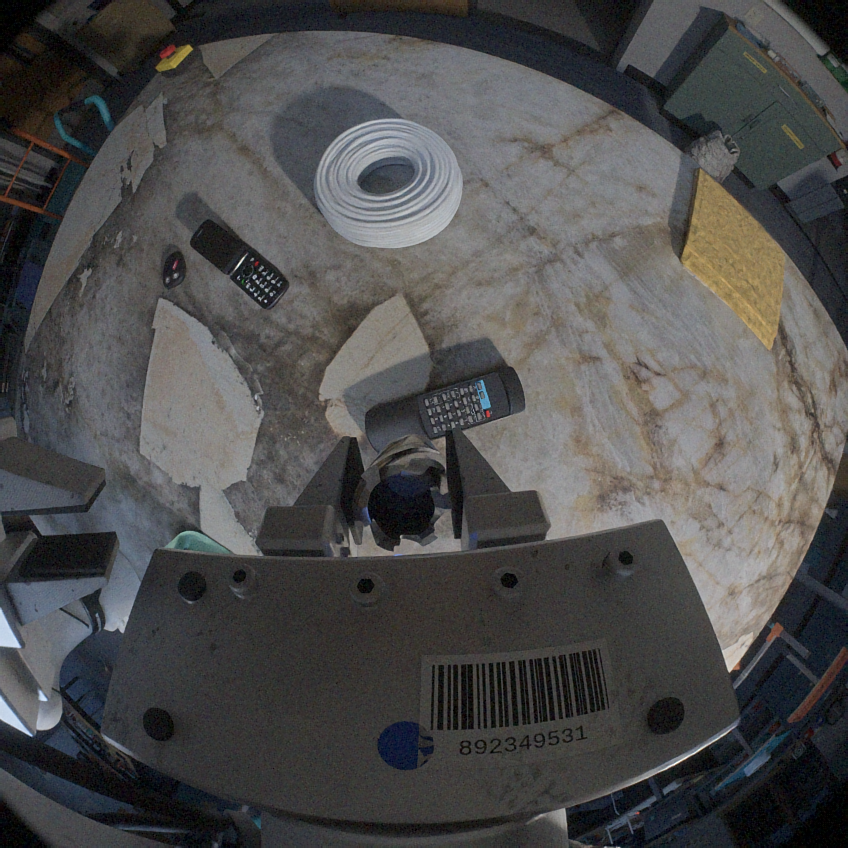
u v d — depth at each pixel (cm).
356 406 39.5
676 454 37.7
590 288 36.2
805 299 32.0
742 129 66.8
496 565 5.4
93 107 113.1
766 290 31.8
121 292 39.9
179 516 43.2
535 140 34.0
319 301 38.4
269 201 37.1
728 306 34.5
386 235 33.2
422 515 9.7
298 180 36.6
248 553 42.9
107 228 38.7
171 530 43.6
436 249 36.9
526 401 38.3
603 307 36.3
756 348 34.7
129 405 41.8
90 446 43.5
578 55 99.5
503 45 102.7
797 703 76.3
